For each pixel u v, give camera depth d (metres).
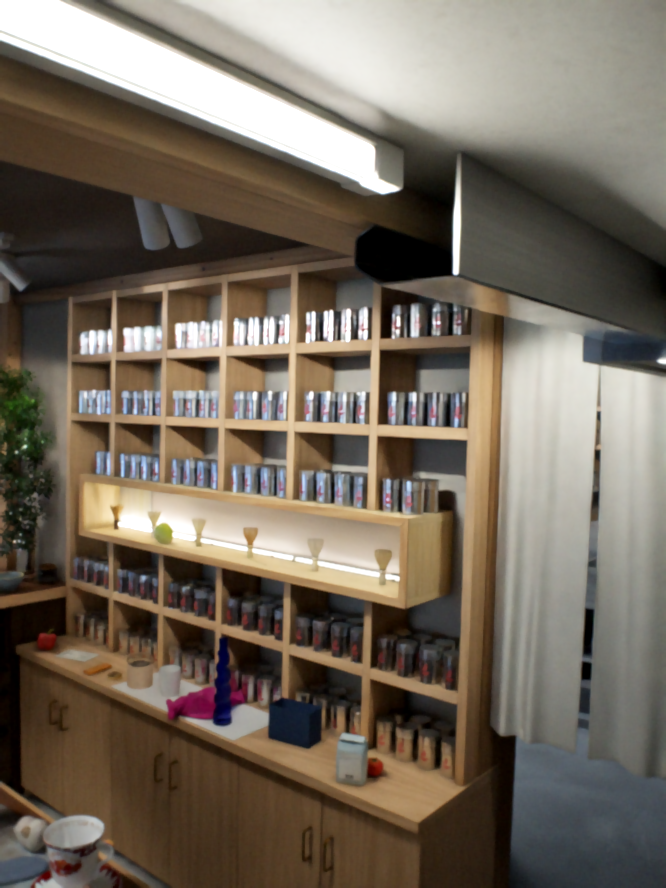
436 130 0.372
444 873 2.124
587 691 4.943
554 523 2.150
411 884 2.032
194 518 3.036
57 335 3.620
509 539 2.201
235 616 2.827
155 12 0.264
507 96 0.328
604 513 2.042
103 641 3.413
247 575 2.950
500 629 2.241
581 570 2.083
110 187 0.380
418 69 0.305
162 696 2.823
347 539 2.649
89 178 0.365
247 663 2.922
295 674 2.665
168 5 0.259
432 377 2.483
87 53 0.255
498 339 2.205
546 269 0.486
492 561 2.246
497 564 2.260
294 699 2.667
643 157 0.399
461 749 2.198
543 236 0.481
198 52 0.290
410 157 0.413
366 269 0.450
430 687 2.264
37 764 3.300
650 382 1.948
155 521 3.191
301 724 2.431
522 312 0.528
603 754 2.064
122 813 2.892
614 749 2.058
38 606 3.460
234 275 2.770
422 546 2.310
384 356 2.383
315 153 0.351
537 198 0.472
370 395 2.385
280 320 2.641
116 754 2.906
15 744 3.398
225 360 2.807
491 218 0.427
